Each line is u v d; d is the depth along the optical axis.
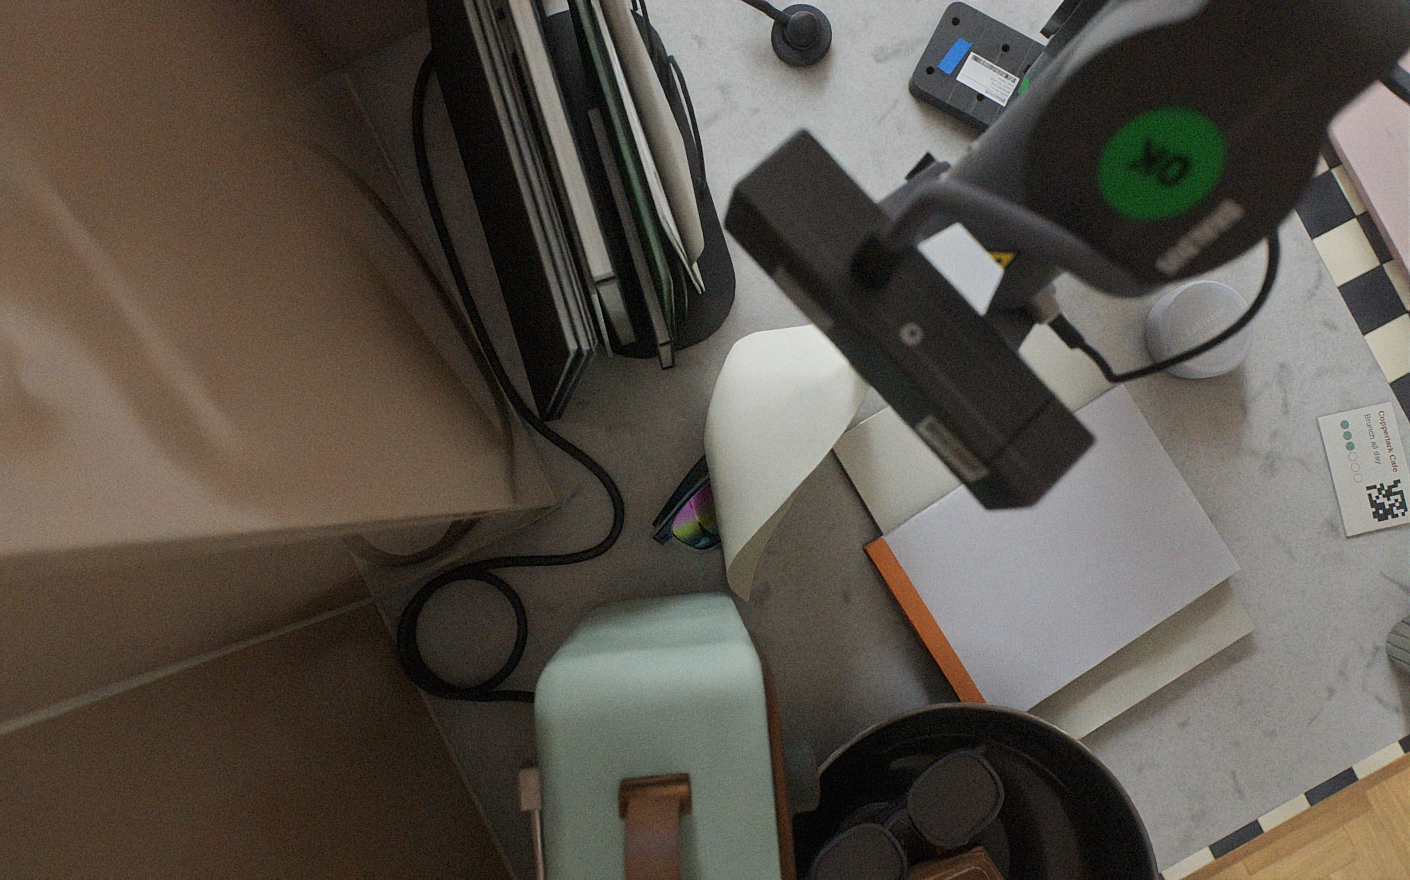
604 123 0.404
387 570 0.345
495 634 0.489
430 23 0.455
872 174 0.506
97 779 0.242
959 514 0.481
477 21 0.337
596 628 0.371
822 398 0.384
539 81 0.335
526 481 0.421
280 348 0.194
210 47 0.259
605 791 0.285
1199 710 0.497
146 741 0.267
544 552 0.492
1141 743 0.495
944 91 0.499
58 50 0.160
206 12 0.275
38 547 0.096
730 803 0.286
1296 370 0.507
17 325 0.111
